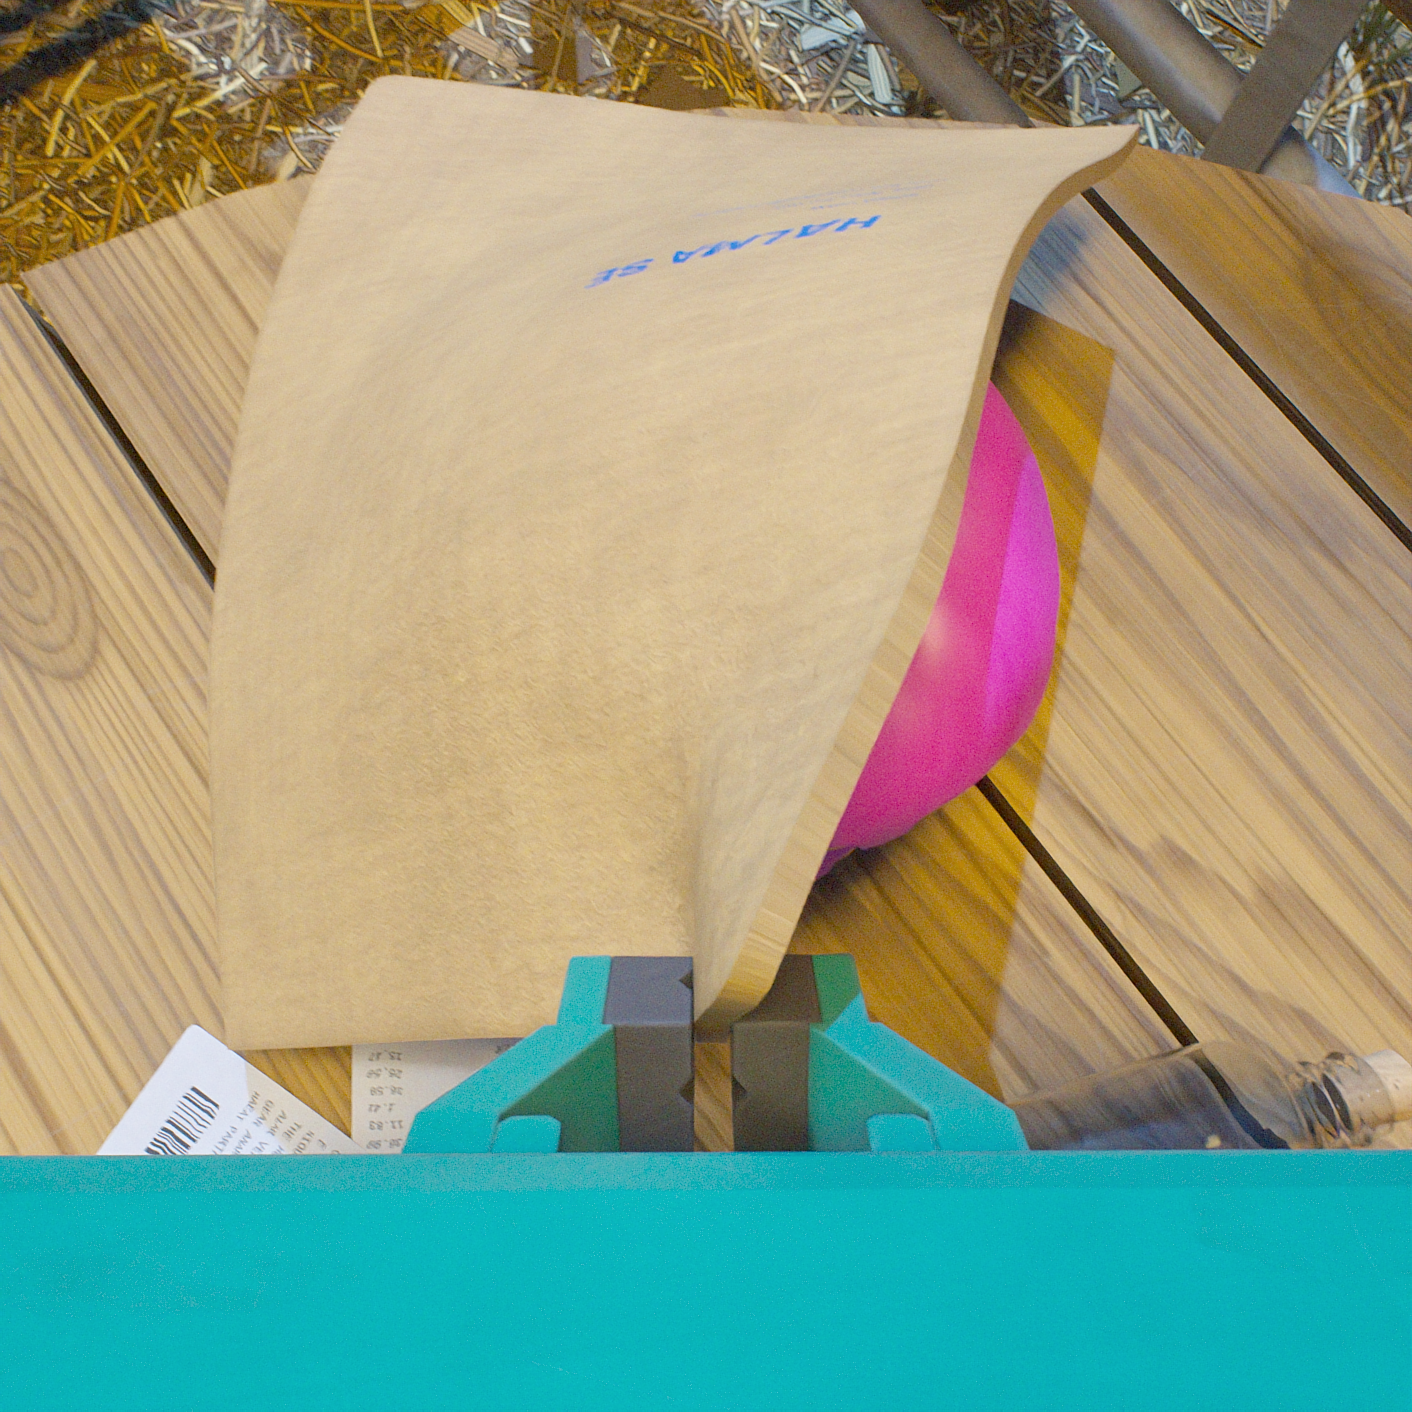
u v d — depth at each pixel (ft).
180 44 3.554
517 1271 0.264
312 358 0.974
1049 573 0.653
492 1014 0.619
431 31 3.542
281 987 0.817
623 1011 0.419
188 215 1.103
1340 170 3.368
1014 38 3.487
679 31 3.521
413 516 0.683
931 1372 0.238
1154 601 1.000
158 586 1.025
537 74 3.501
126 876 0.972
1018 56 3.474
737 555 0.498
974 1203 0.282
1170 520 1.015
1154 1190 0.285
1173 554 1.009
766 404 0.522
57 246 3.417
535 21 3.541
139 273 1.091
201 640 1.014
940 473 0.432
